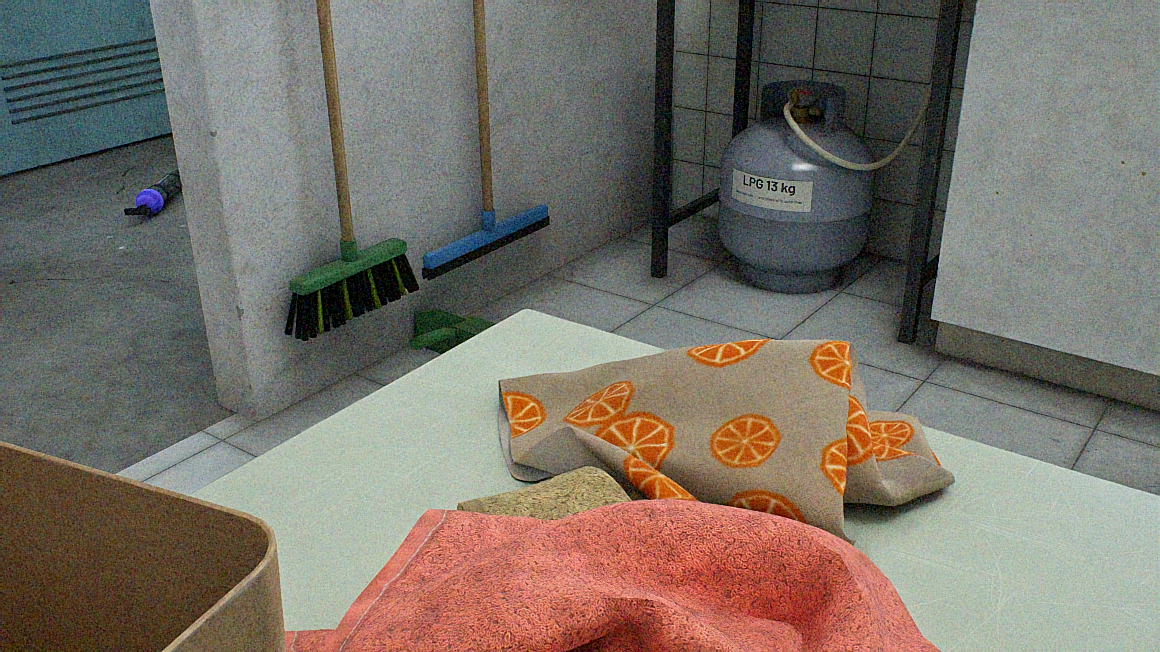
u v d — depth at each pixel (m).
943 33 2.029
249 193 1.878
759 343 0.503
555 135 2.558
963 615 0.413
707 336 2.343
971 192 2.035
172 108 1.831
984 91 1.956
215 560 0.193
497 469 0.507
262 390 2.014
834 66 2.655
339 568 0.441
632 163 2.867
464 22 2.210
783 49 2.719
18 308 2.502
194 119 1.804
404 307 2.276
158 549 0.199
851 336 2.338
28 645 0.230
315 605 0.421
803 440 0.455
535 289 2.581
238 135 1.830
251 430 1.997
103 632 0.217
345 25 1.959
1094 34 1.816
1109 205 1.897
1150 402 2.042
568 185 2.653
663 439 0.486
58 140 3.516
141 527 0.199
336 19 1.939
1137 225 1.882
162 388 2.146
